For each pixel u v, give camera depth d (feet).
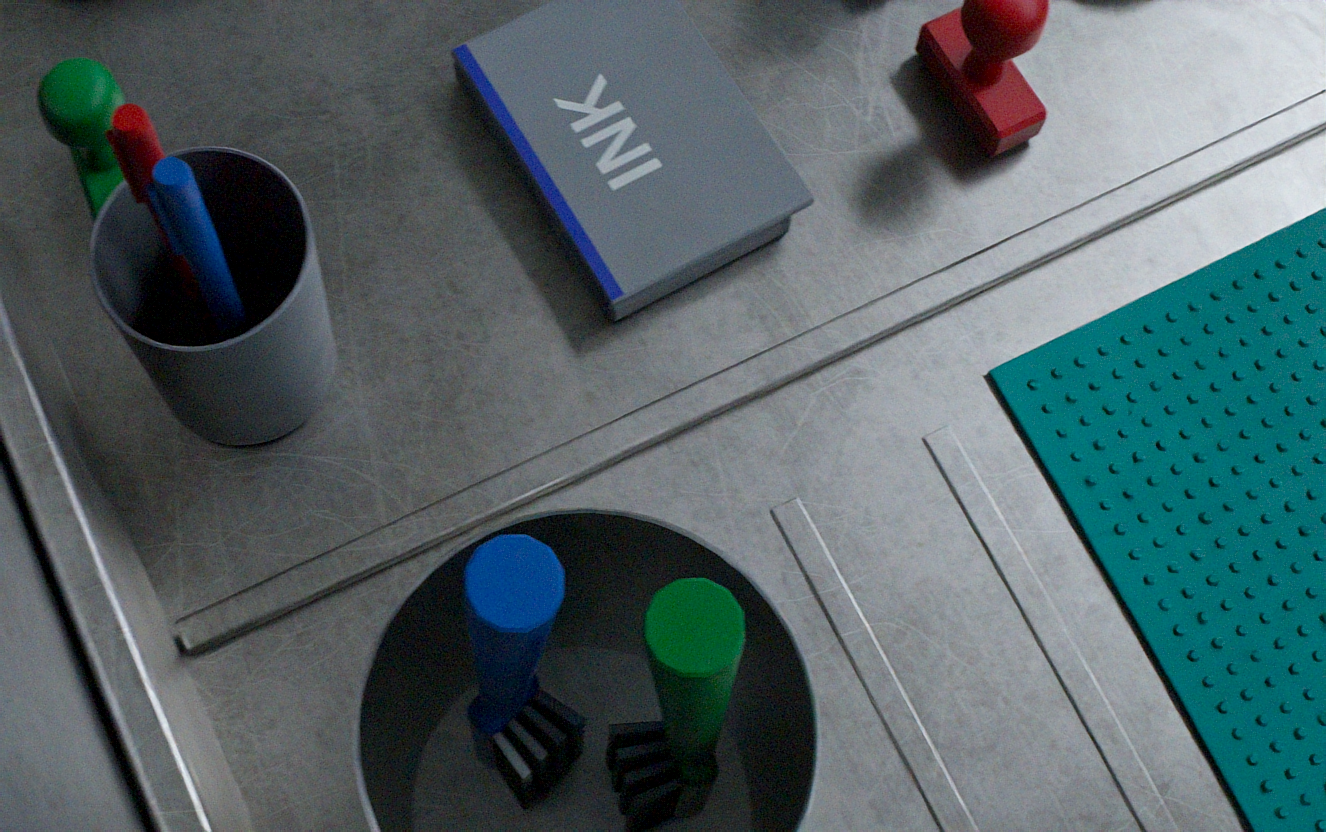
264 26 2.140
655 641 1.197
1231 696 1.740
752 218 1.923
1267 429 1.825
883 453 1.877
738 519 1.872
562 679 1.829
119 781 1.509
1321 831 1.684
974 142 1.983
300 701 1.863
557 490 1.906
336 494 1.934
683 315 1.955
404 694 1.630
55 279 2.059
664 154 1.960
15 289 1.866
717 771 1.589
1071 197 1.948
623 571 1.605
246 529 1.932
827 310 1.937
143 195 1.665
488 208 2.025
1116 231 1.928
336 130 2.081
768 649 1.507
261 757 1.849
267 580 1.891
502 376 1.956
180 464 1.966
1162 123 1.964
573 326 1.966
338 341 1.992
